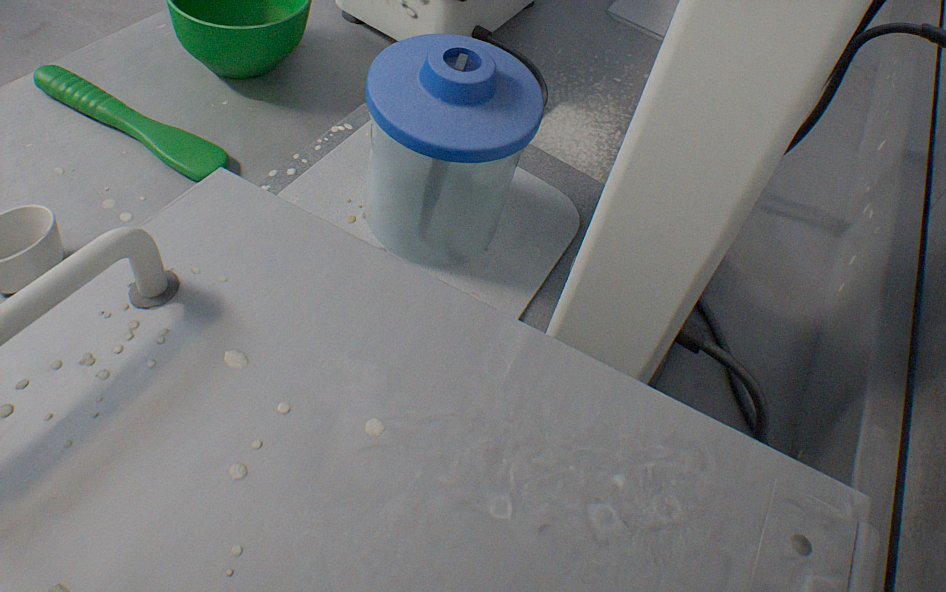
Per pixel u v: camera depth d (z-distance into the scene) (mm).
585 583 189
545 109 661
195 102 595
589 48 755
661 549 196
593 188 557
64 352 250
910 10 794
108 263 246
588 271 374
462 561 194
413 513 205
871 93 773
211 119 582
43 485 210
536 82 455
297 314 266
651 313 362
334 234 301
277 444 222
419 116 410
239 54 582
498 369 246
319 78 646
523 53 729
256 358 249
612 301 374
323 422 229
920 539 284
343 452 220
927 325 386
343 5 707
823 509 204
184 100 595
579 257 377
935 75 661
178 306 268
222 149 544
